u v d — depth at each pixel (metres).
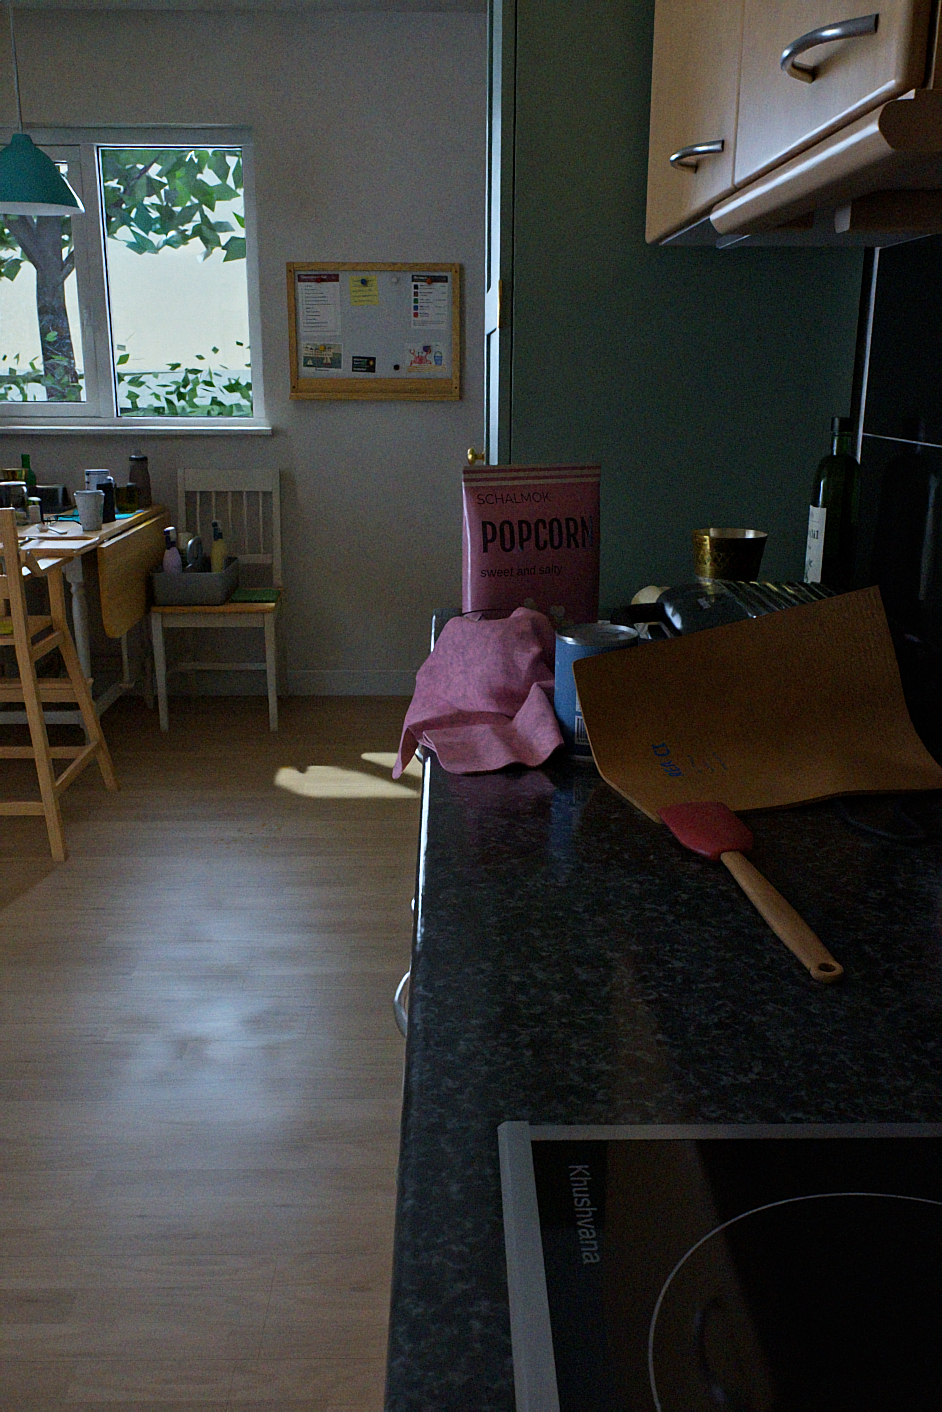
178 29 4.075
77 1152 1.974
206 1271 1.715
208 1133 2.024
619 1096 0.573
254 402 4.498
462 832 0.897
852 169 0.769
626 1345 0.422
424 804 0.958
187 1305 1.653
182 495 4.437
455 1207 0.497
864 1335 0.426
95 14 4.059
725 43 1.131
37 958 2.618
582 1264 0.460
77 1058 2.241
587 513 1.298
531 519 1.268
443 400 4.425
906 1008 0.652
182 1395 1.509
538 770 1.035
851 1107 0.565
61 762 3.910
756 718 1.042
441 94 4.144
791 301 1.660
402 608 4.636
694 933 0.738
